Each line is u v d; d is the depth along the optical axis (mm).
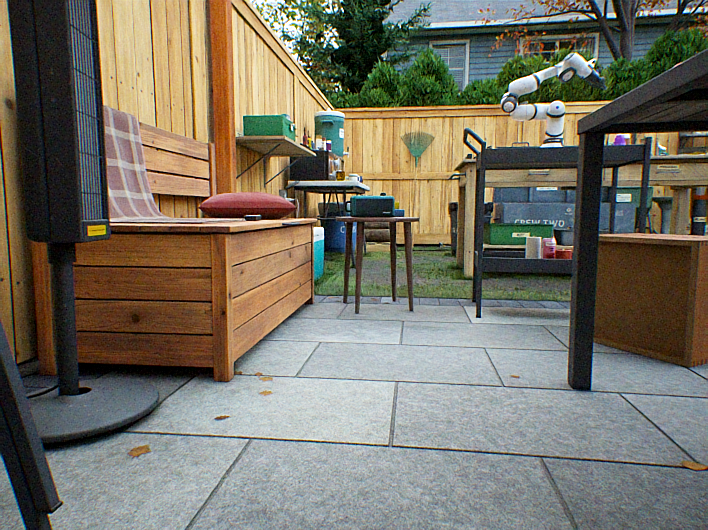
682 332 1636
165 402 1291
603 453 1034
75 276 1468
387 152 6802
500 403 1289
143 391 1267
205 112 2673
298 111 4778
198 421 1175
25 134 1071
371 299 2774
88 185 1205
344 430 1126
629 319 1789
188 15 2510
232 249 1465
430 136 6682
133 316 1459
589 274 1360
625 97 1067
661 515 831
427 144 6690
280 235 1988
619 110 1096
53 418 1099
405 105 7685
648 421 1202
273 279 1906
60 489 900
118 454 1022
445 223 6804
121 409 1154
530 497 873
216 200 2174
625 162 2342
